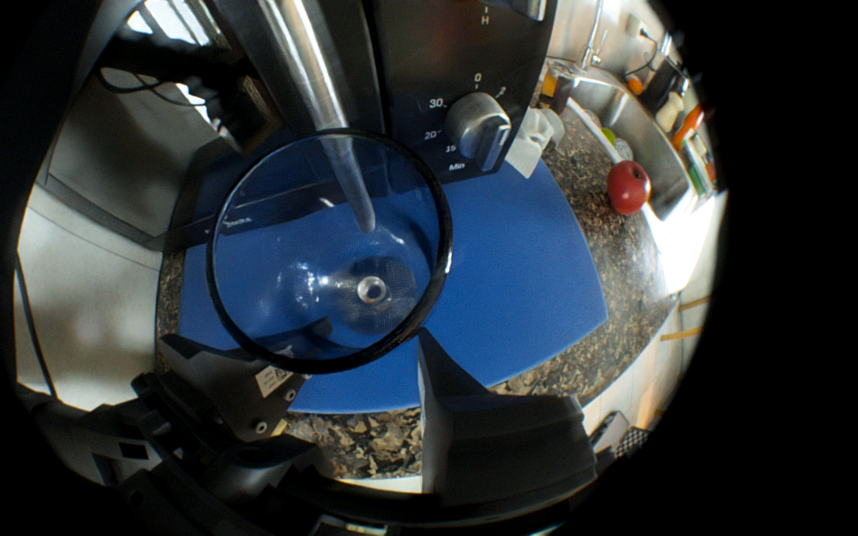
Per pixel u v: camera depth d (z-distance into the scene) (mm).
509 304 137
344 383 143
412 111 108
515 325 127
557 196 158
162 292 237
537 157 181
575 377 82
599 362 74
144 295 220
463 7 53
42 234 73
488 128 91
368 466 102
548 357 102
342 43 71
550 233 148
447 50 74
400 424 118
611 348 72
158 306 228
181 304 215
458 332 140
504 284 145
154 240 198
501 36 62
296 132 113
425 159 147
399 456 102
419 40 70
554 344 105
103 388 92
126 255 206
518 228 161
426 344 71
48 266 77
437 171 161
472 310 145
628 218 110
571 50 237
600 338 85
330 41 70
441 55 77
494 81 87
